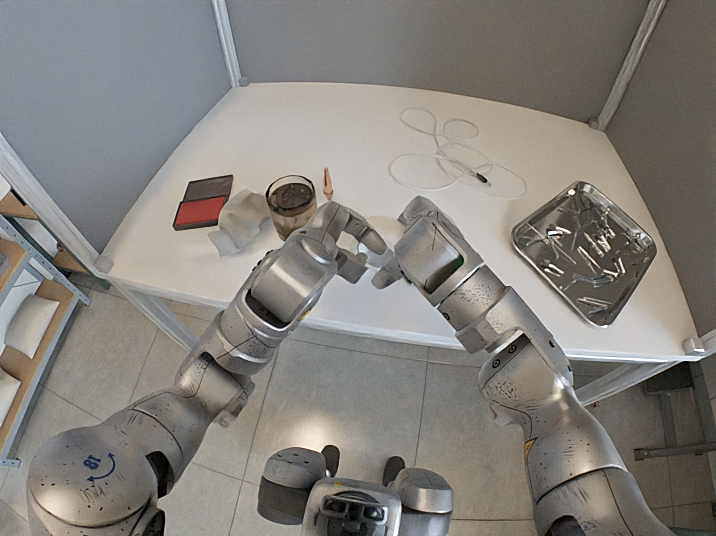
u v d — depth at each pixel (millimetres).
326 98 880
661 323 455
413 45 800
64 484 96
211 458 1034
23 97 324
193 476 987
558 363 214
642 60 597
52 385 1139
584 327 464
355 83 936
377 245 439
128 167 611
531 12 637
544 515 136
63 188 448
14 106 313
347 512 321
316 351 1294
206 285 524
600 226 591
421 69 859
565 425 172
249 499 954
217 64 850
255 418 1133
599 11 570
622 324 461
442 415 1133
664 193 566
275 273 249
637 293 495
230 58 874
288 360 1271
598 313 476
